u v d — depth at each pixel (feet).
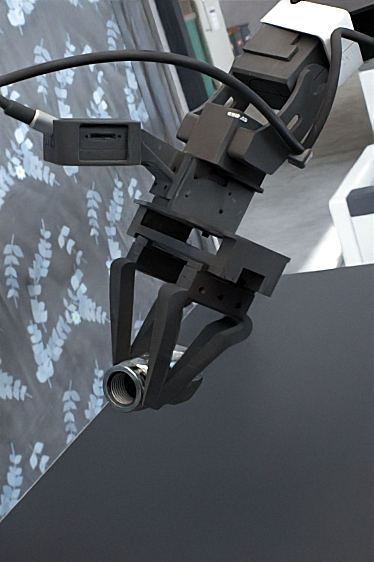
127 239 3.266
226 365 3.030
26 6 2.917
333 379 2.725
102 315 3.062
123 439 2.740
